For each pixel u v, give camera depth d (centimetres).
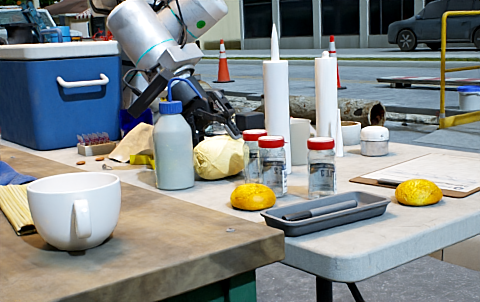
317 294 99.0
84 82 169.9
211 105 132.0
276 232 74.1
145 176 134.9
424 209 102.0
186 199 114.6
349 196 104.4
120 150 153.5
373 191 114.5
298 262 89.2
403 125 686.5
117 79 179.6
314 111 714.5
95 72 175.3
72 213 67.5
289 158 130.9
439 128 616.6
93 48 173.9
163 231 76.2
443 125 619.0
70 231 68.2
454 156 139.4
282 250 74.7
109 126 180.3
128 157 151.7
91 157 159.2
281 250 74.6
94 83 171.5
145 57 131.1
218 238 72.7
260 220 99.9
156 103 180.4
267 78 127.3
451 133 596.7
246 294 75.4
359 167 134.6
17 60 179.9
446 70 615.2
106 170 142.8
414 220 96.5
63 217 67.5
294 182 123.8
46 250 71.2
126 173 138.7
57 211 67.4
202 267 67.7
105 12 199.8
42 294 58.9
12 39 389.3
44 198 67.4
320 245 87.2
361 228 93.8
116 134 182.0
